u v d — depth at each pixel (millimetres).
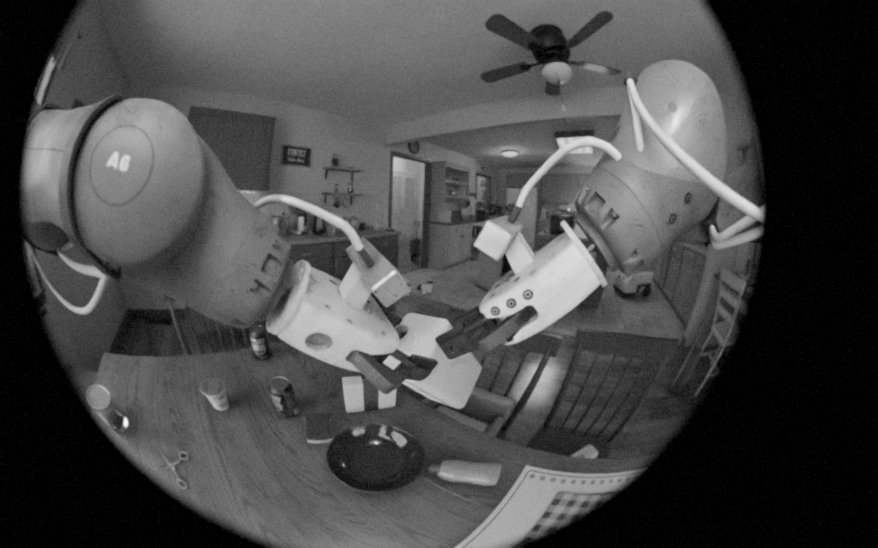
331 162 2903
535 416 772
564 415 678
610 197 115
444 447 298
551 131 2862
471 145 4320
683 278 960
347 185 3088
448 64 1628
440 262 4208
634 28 539
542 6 779
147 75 1068
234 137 1781
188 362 412
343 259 2381
